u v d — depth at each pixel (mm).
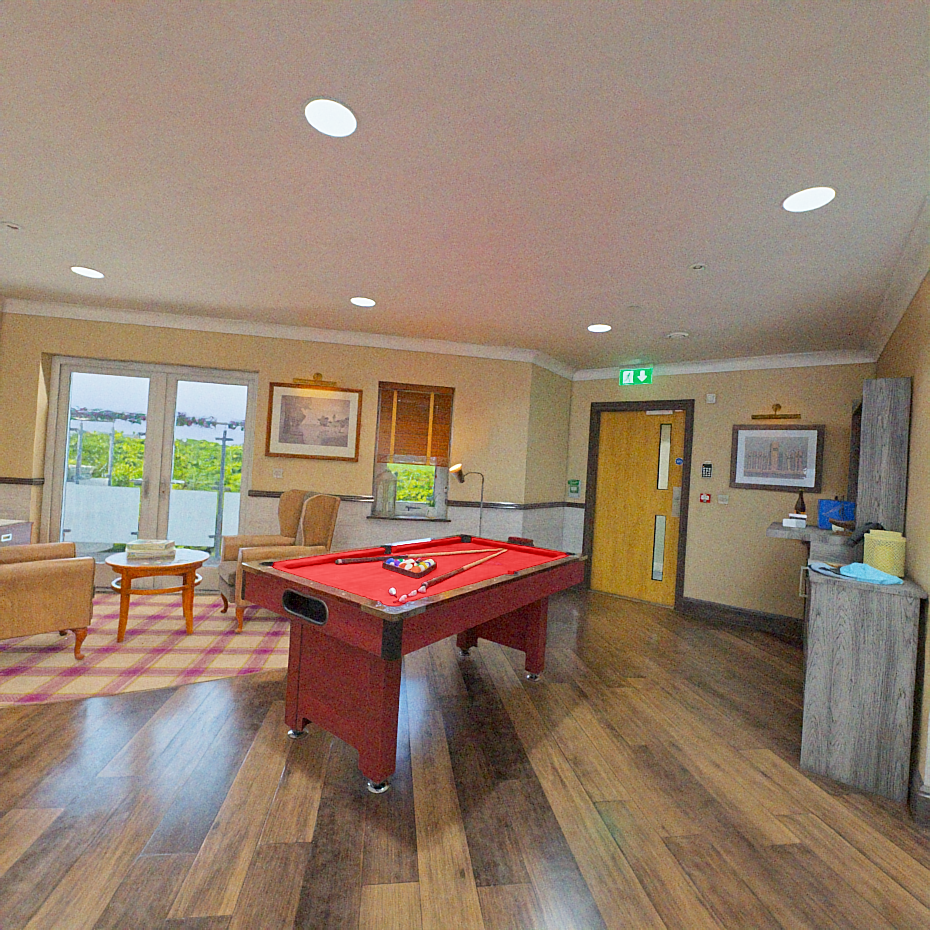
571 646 3541
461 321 3812
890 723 1984
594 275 2773
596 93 1443
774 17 1165
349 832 1631
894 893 1500
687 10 1164
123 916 1278
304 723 2170
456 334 4196
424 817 1724
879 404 2535
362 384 4418
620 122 1556
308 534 3609
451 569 2490
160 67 1439
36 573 2569
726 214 2051
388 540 4456
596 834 1691
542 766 2069
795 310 3112
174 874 1420
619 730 2402
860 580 2099
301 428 4327
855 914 1418
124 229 2539
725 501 4467
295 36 1307
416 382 4494
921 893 1504
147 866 1441
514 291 3101
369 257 2718
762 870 1568
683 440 4814
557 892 1444
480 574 2414
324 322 4072
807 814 1853
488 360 4598
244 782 1847
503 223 2250
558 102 1488
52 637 3082
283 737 2164
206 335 4212
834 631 2112
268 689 2601
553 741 2269
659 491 4929
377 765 1809
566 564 2712
